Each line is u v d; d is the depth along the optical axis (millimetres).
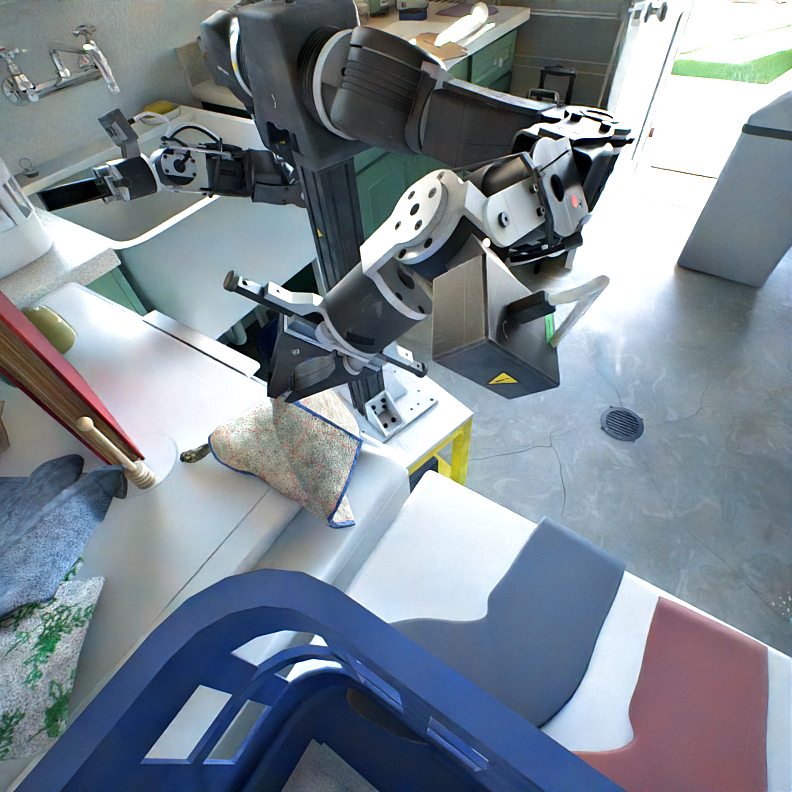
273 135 622
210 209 983
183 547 413
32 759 319
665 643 357
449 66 1378
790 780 304
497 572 404
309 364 372
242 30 502
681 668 345
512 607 380
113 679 191
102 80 1195
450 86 409
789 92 1516
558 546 410
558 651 358
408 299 279
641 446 1515
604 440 1539
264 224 1139
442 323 204
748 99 3347
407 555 418
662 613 371
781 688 337
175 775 233
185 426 502
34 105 1099
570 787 161
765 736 319
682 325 1870
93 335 613
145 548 414
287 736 332
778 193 1709
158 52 1282
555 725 331
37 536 390
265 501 439
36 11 1035
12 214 731
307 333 309
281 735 332
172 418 511
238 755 291
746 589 1214
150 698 194
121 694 188
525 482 1458
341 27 492
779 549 1275
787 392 1621
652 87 1999
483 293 190
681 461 1470
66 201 622
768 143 1628
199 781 257
